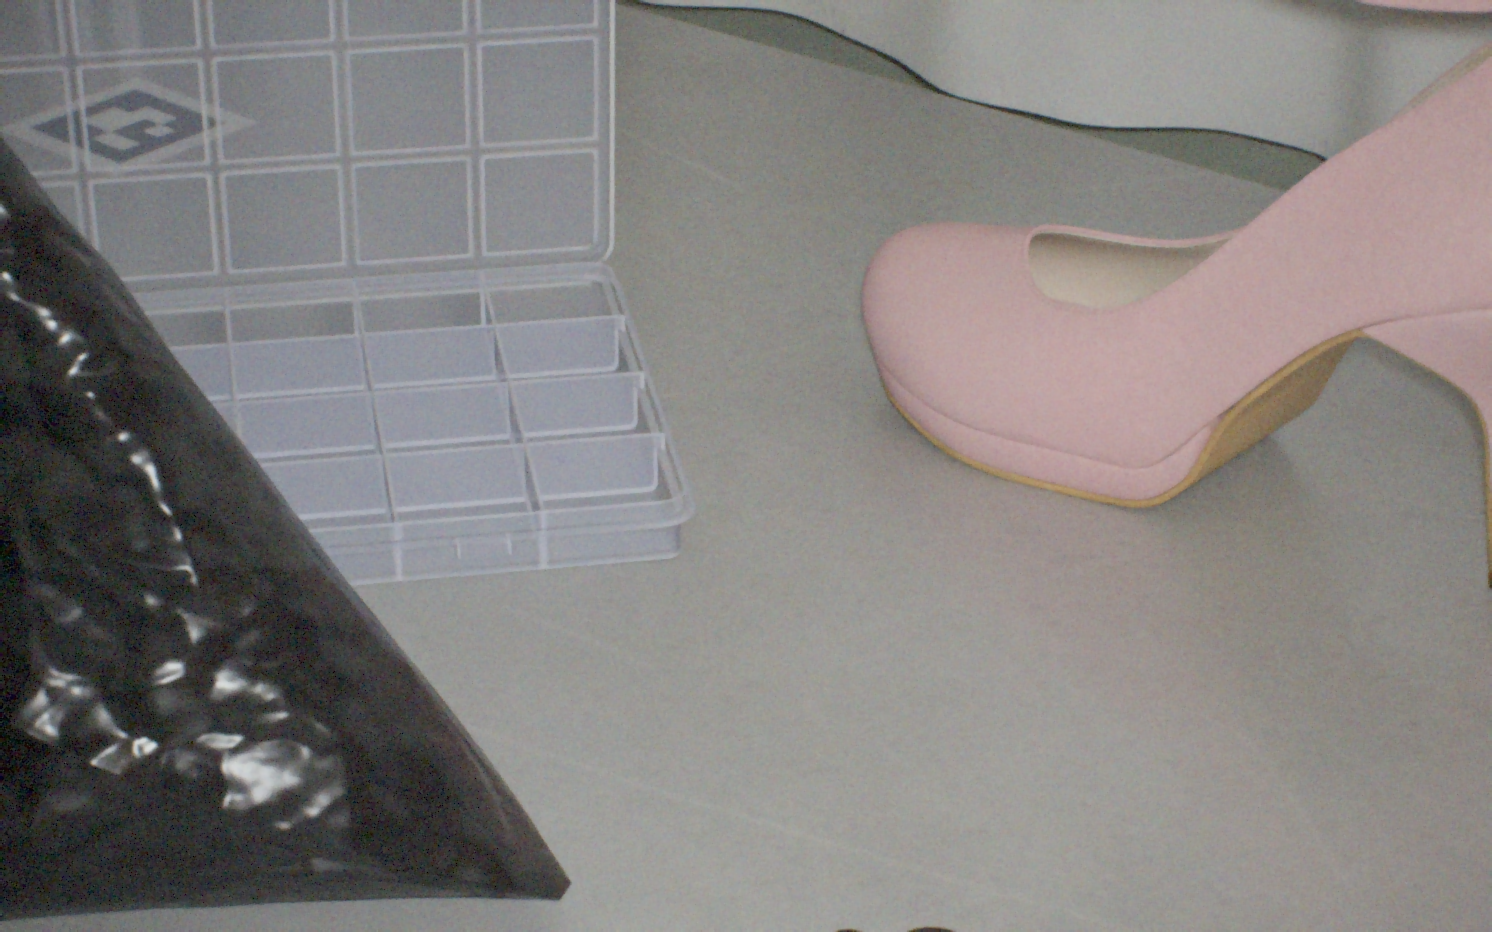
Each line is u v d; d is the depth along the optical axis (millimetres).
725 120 1106
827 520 867
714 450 900
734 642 812
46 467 665
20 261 656
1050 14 1095
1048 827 744
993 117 1110
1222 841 739
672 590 834
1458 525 867
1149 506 868
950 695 792
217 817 676
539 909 715
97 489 663
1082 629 819
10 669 674
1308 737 777
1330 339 812
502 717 782
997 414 874
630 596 831
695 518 867
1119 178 1066
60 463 663
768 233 1026
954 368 879
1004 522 866
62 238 664
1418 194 782
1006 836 740
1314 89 1077
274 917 711
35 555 670
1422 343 796
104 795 673
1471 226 773
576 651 808
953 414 884
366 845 684
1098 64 1094
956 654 808
